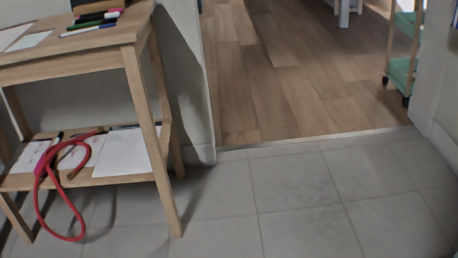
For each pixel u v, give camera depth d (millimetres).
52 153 1120
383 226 1201
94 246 1226
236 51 2655
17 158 1211
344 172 1461
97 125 1424
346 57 2430
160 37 1238
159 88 1257
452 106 1370
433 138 1533
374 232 1185
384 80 2039
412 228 1174
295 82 2165
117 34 820
